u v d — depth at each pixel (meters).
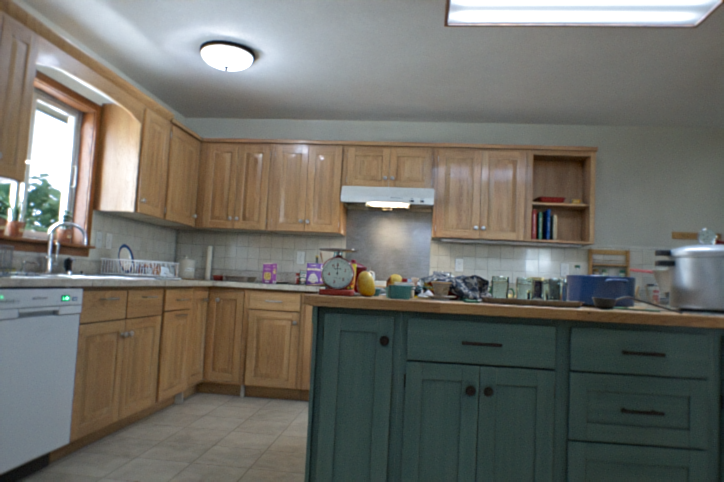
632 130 4.692
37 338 2.349
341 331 1.946
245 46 3.465
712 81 3.630
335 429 1.921
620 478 1.807
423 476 1.876
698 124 4.545
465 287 2.120
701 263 2.006
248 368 4.278
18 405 2.249
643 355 1.783
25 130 2.632
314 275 4.530
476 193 4.471
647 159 4.660
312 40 3.338
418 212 4.824
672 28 2.944
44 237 3.417
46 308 2.391
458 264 4.750
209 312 4.368
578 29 3.018
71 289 2.562
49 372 2.436
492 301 1.929
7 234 3.091
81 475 2.508
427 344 1.902
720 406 1.803
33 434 2.346
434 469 1.874
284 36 3.302
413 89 4.092
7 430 2.191
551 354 1.855
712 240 2.116
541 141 4.769
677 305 2.083
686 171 4.617
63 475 2.495
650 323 1.801
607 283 2.066
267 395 4.341
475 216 4.457
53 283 2.426
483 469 1.849
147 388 3.395
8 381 2.187
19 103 2.592
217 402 4.104
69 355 2.574
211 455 2.892
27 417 2.305
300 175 4.644
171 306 3.681
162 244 4.780
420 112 4.630
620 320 1.811
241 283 4.307
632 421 1.817
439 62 3.571
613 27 2.972
